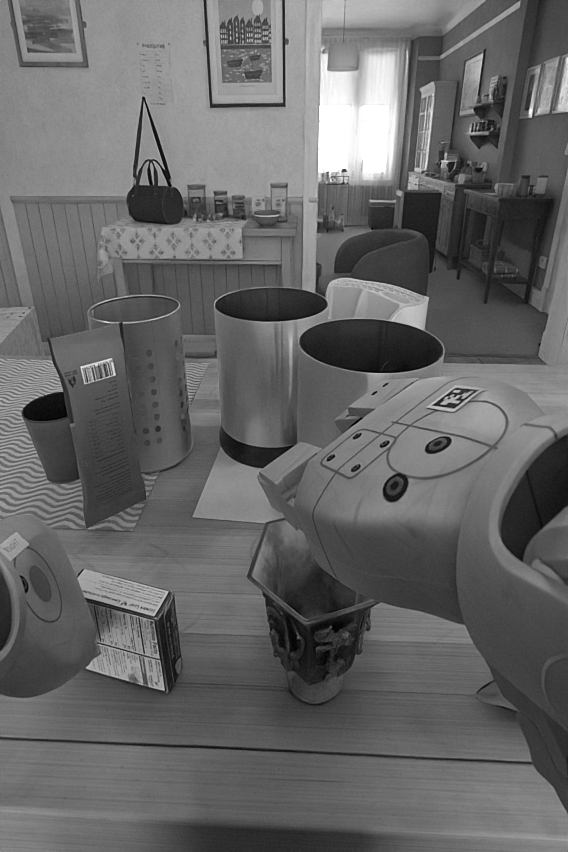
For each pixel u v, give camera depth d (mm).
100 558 505
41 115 2901
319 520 155
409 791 322
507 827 305
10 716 365
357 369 604
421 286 3461
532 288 4830
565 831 303
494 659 106
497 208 4536
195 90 2815
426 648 414
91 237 3165
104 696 378
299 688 377
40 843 326
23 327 1399
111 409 500
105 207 3087
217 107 2839
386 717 364
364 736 352
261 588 322
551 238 4493
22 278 3300
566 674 83
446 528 118
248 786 325
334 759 339
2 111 2901
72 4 2663
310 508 162
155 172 2586
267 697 377
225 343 605
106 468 518
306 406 498
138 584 375
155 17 2684
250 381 601
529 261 4928
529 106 4960
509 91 5210
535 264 4690
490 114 6041
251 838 312
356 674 394
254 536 533
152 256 2604
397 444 153
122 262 2669
